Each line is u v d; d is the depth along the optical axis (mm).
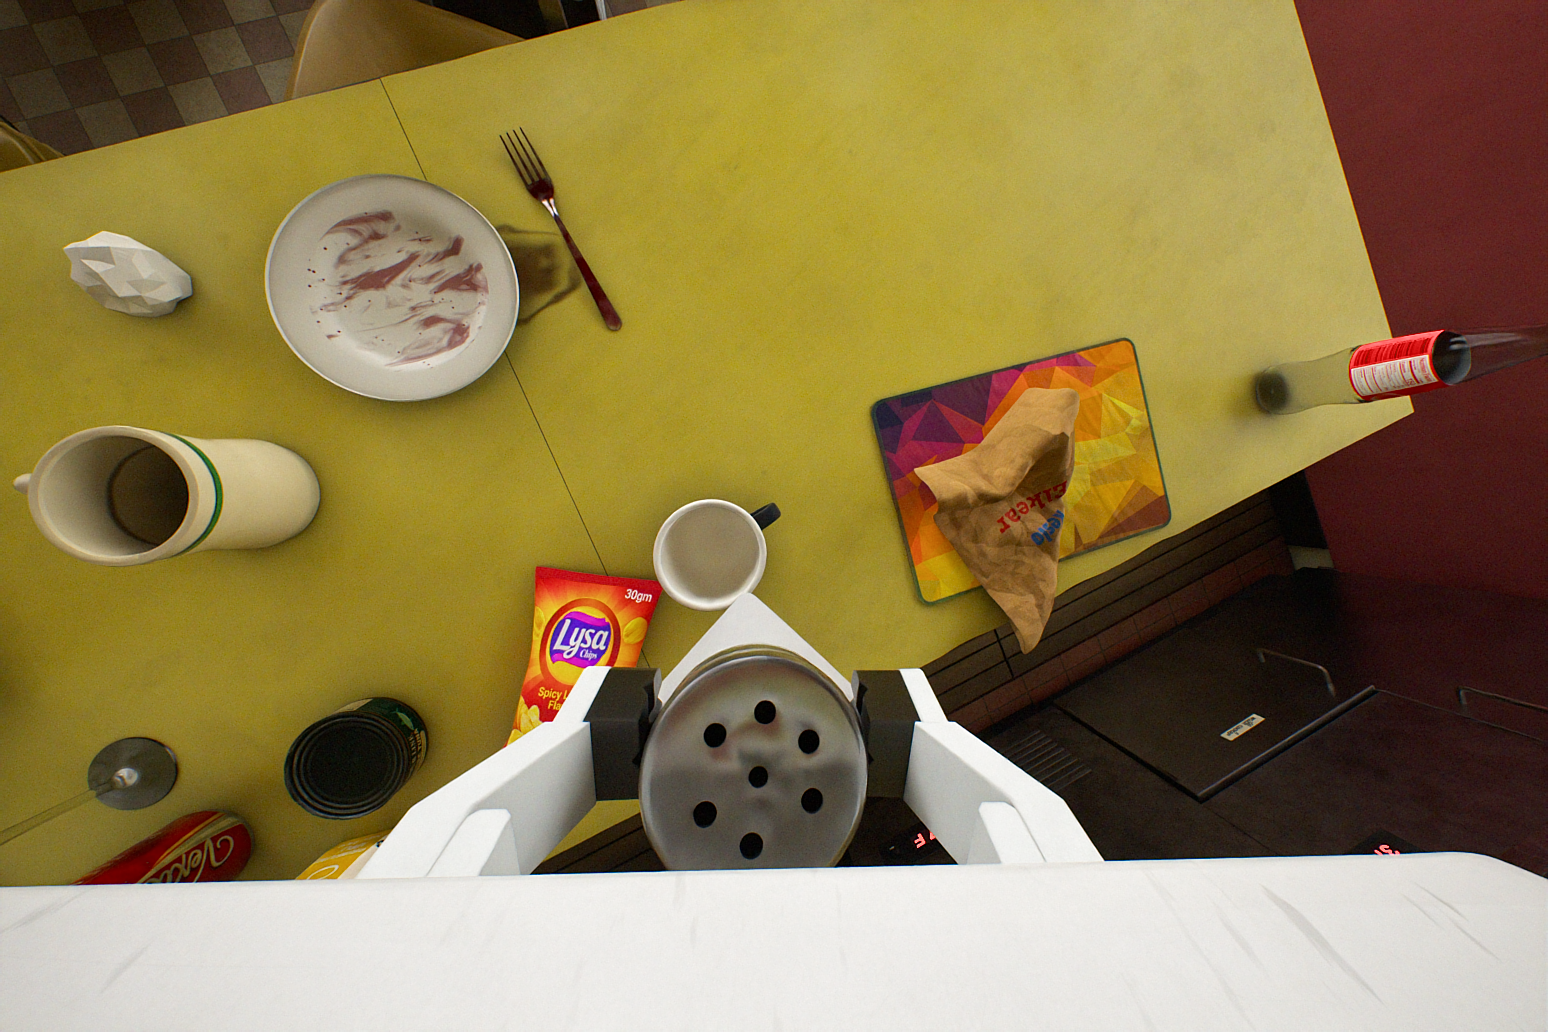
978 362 485
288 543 384
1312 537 1627
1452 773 874
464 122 401
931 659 482
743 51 439
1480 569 1284
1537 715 908
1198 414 532
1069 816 66
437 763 406
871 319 465
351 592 393
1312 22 1176
